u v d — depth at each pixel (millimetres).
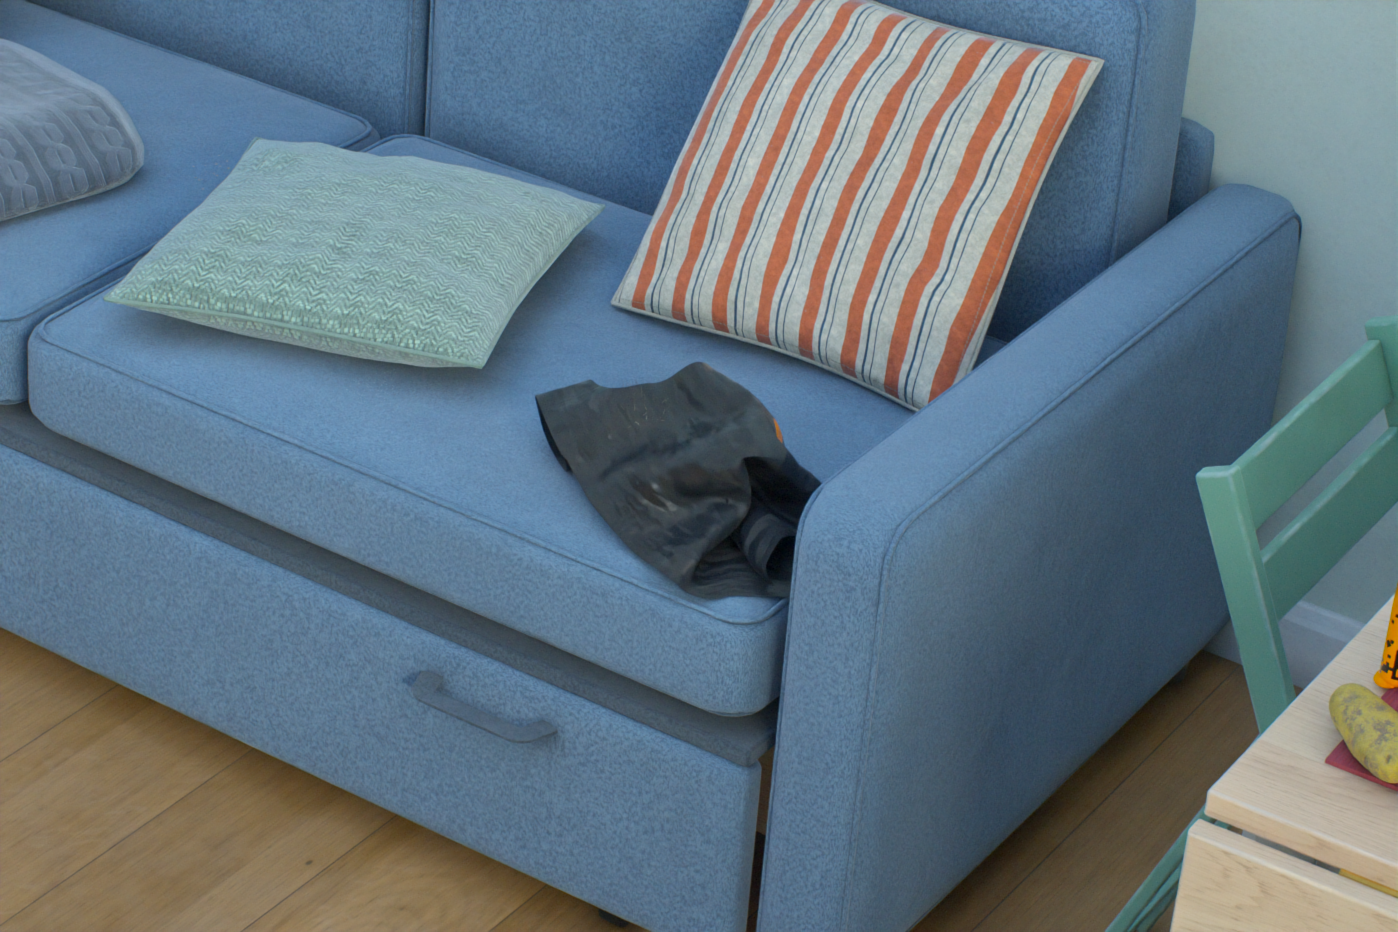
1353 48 3690
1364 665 2666
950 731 3331
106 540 3669
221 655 3637
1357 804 2506
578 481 3345
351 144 4071
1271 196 3736
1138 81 3590
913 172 3559
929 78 3584
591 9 3917
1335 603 3972
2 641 3917
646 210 3981
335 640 3533
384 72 4131
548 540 3341
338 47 4149
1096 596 3558
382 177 3705
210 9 4237
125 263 3780
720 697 3278
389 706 3528
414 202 3667
